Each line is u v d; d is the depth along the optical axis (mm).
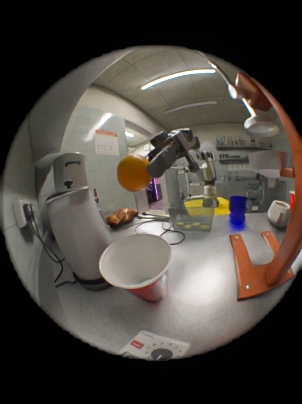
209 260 165
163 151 132
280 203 125
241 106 530
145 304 91
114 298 98
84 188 123
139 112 1120
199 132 1967
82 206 127
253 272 67
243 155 1547
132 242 139
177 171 2674
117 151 844
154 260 142
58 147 259
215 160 2038
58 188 248
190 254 204
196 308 67
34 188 176
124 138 913
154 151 195
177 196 2699
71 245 100
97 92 345
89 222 136
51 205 85
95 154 622
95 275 117
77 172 309
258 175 1308
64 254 95
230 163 1846
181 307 77
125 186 139
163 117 1560
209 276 124
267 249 90
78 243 110
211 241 227
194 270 153
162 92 740
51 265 110
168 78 408
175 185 2575
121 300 96
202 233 278
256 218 229
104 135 664
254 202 1172
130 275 127
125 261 128
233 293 62
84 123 432
